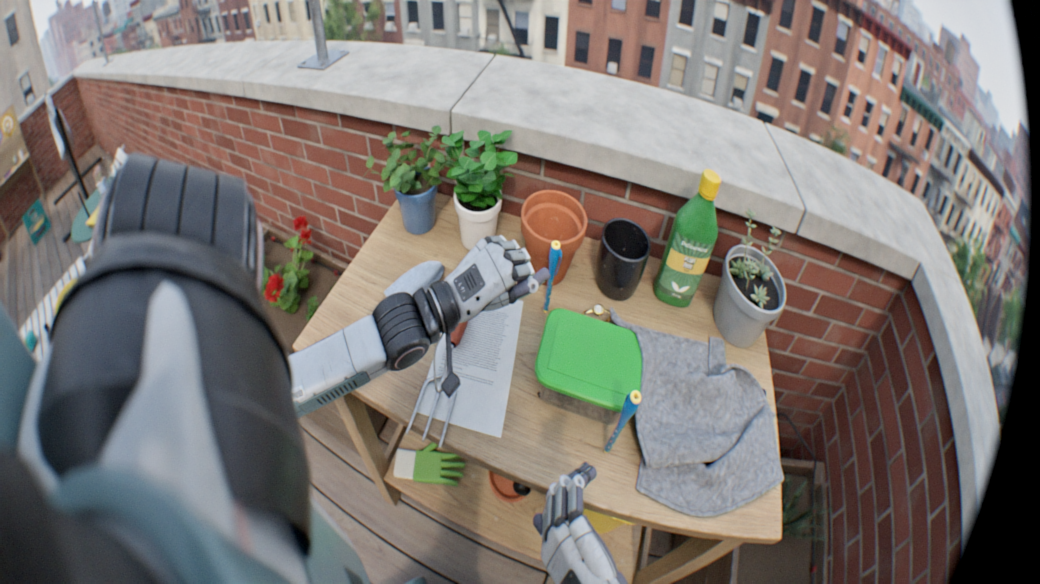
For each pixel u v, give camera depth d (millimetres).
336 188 1232
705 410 477
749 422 446
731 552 541
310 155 1219
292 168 1311
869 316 481
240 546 64
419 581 898
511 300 513
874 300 460
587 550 244
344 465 1278
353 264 821
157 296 94
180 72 1446
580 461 487
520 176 870
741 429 437
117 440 58
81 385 60
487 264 515
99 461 52
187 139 1735
